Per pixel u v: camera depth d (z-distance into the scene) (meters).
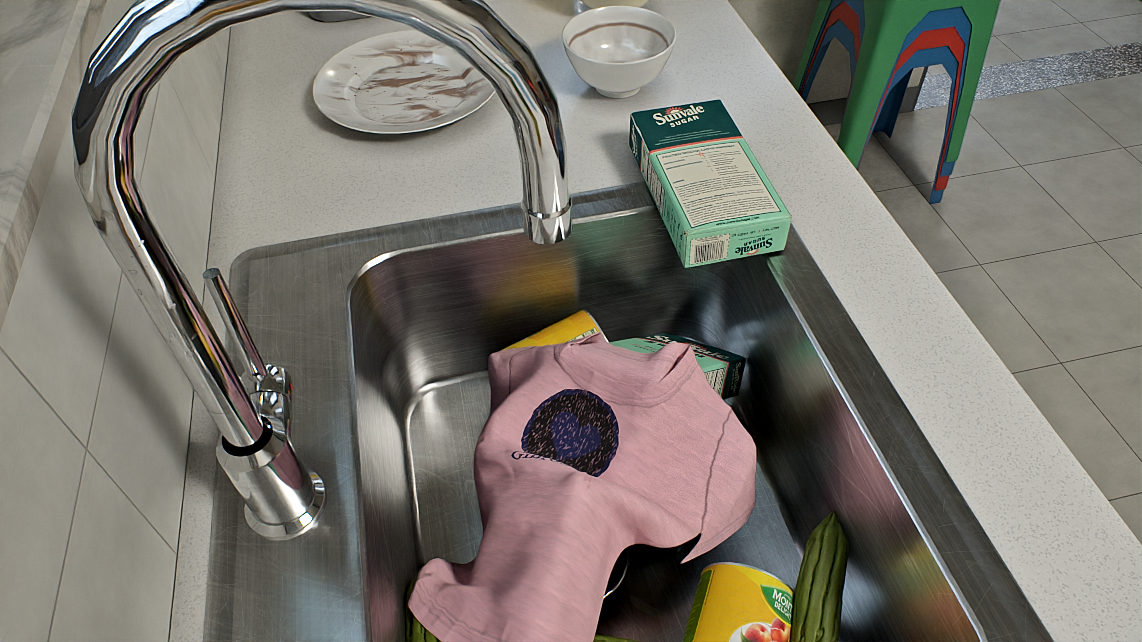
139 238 0.358
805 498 0.682
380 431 0.676
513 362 0.729
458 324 0.785
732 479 0.642
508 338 0.813
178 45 0.300
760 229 0.668
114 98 0.308
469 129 0.834
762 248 0.685
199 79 0.804
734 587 0.602
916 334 0.634
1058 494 0.538
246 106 0.875
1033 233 1.938
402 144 0.821
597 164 0.789
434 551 0.707
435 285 0.746
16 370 0.382
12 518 0.357
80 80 0.477
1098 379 1.646
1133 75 2.371
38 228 0.428
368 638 0.487
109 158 0.326
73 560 0.401
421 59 0.915
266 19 1.003
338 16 0.985
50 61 0.459
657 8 0.991
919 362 0.615
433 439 0.785
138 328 0.535
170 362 0.581
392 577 0.587
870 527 0.584
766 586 0.601
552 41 0.947
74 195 0.478
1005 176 2.083
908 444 0.564
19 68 0.455
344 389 0.612
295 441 0.582
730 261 0.764
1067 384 1.640
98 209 0.342
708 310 0.822
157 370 0.554
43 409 0.399
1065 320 1.754
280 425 0.497
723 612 0.591
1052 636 0.477
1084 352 1.694
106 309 0.492
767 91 0.864
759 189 0.686
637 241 0.764
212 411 0.451
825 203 0.740
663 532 0.597
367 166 0.798
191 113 0.754
